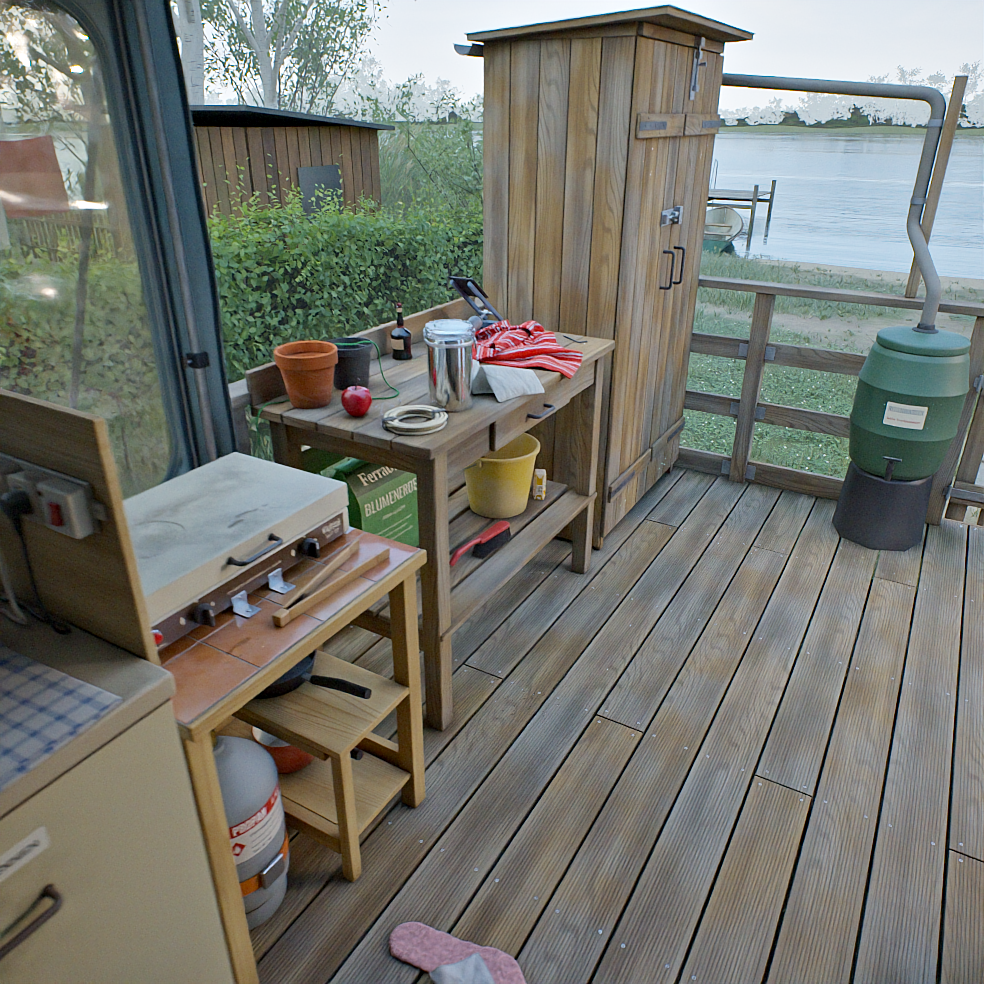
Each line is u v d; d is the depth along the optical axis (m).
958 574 2.898
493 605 2.701
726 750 2.090
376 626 2.135
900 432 2.835
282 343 5.188
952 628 2.593
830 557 3.006
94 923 1.055
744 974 1.546
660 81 2.470
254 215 5.185
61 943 1.014
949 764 2.049
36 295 3.977
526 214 2.654
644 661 2.428
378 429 1.841
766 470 3.545
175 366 1.792
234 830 1.482
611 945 1.598
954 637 2.548
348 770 1.600
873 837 1.845
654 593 2.773
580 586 2.813
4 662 1.065
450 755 2.069
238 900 1.380
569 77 2.418
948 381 2.742
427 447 1.743
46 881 0.973
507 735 2.137
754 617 2.644
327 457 2.337
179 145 1.611
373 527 2.224
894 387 2.797
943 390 2.748
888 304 3.017
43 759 0.909
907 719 2.201
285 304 5.257
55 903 0.954
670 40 2.466
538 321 2.783
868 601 2.736
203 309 1.761
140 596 1.048
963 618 2.655
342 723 1.638
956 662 2.431
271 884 1.602
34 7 1.402
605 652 2.467
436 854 1.792
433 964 1.553
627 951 1.587
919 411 2.783
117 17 1.497
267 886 1.572
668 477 3.661
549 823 1.873
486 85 2.555
